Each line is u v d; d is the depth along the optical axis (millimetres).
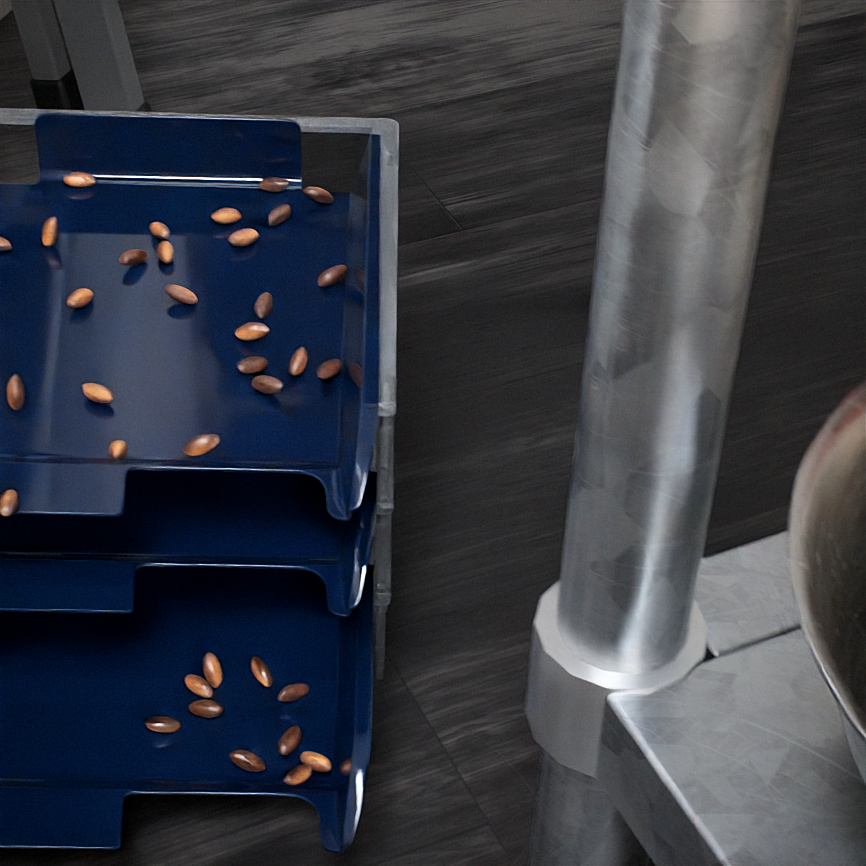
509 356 1297
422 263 1380
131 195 1128
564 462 1213
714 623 577
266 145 1130
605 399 498
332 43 1631
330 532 1005
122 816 982
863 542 531
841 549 516
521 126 1535
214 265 1075
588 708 561
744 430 1245
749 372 1293
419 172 1475
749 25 419
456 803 996
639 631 545
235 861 962
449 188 1459
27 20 1425
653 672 558
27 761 963
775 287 1372
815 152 1520
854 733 457
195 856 964
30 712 988
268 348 1017
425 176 1471
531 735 1034
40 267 1068
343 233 1105
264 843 972
